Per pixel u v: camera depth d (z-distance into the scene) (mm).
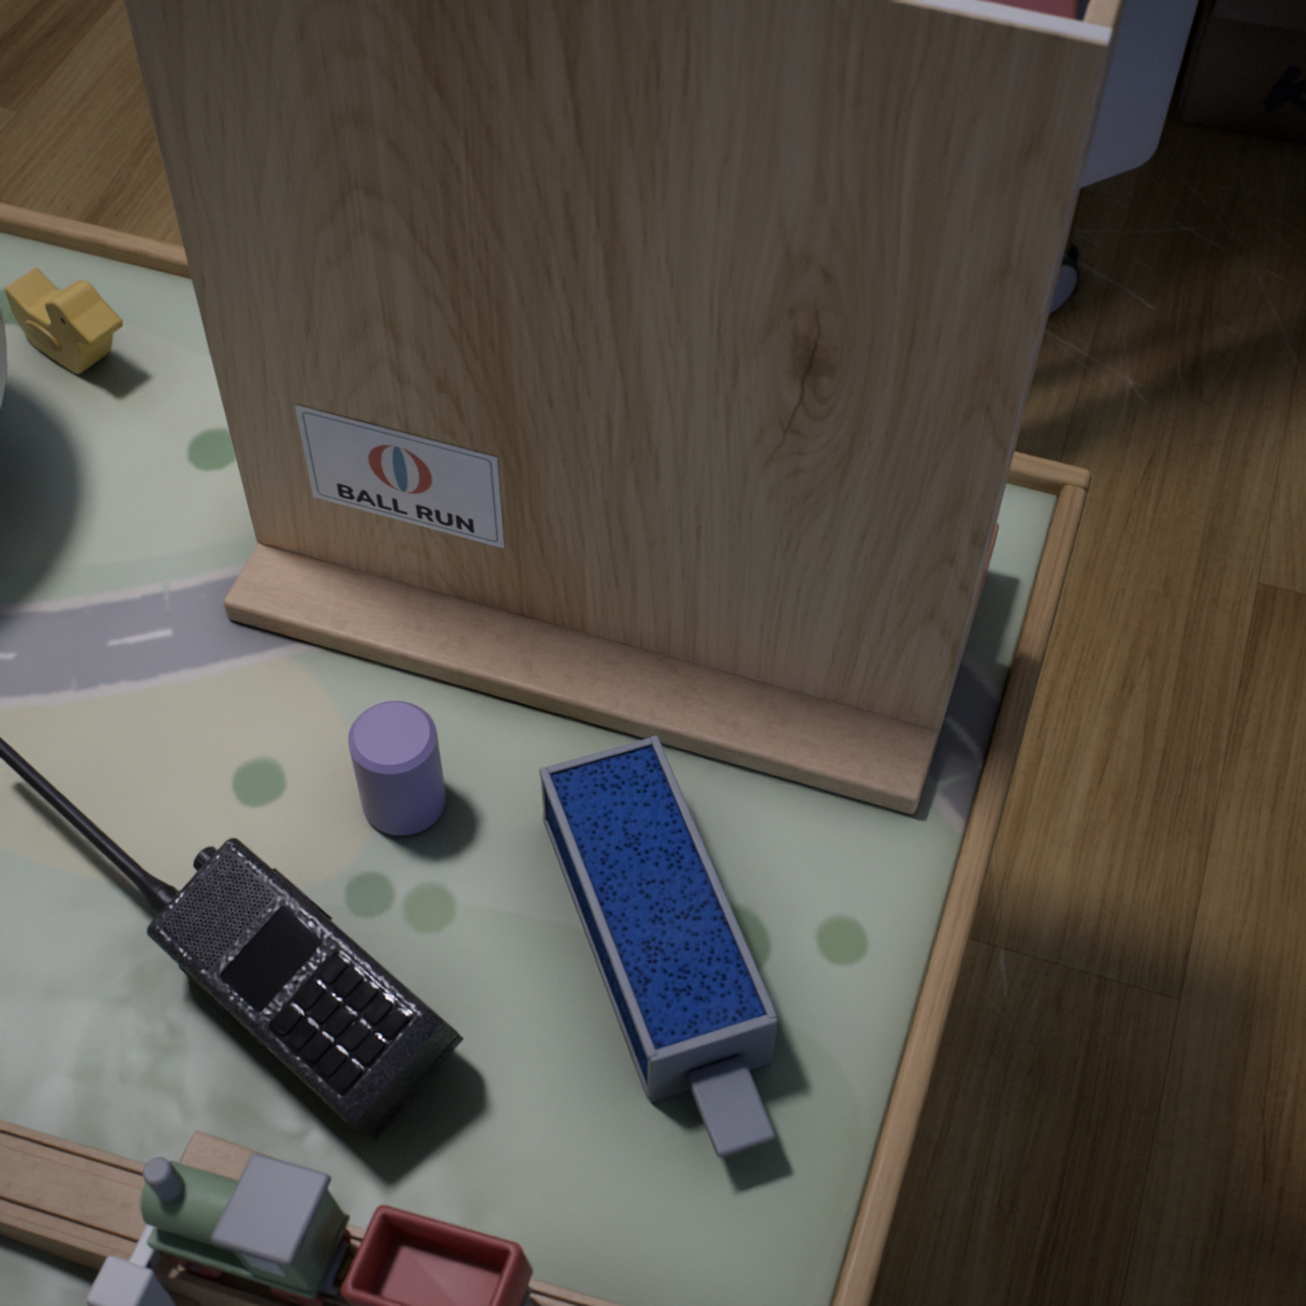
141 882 815
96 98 1984
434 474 861
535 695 905
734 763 896
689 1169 778
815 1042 813
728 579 852
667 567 860
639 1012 771
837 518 794
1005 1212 1277
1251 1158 1301
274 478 906
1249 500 1665
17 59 2024
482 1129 787
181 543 975
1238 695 1538
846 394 734
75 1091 794
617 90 653
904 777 876
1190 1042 1353
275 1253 648
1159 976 1385
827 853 869
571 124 672
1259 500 1665
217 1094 795
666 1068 769
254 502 927
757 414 760
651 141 666
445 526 890
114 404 1034
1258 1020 1364
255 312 812
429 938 841
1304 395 1744
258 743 902
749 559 835
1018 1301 1240
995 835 865
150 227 1862
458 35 656
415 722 838
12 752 855
